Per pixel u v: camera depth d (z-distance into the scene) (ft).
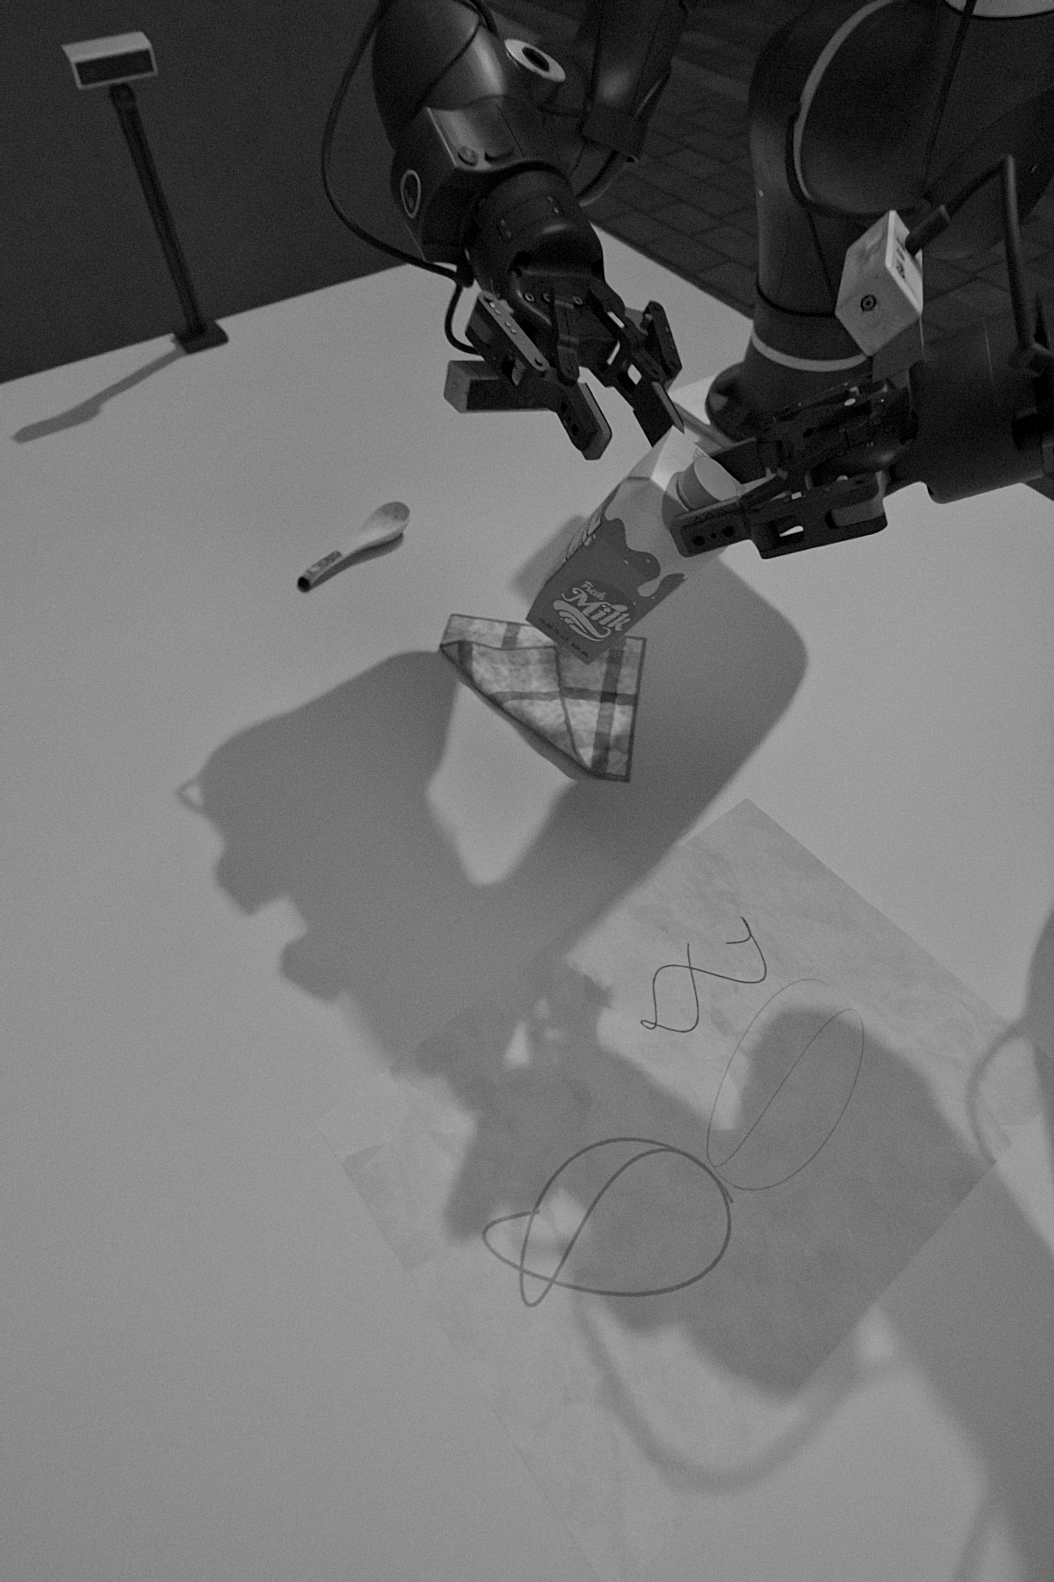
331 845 2.209
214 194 7.251
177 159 6.932
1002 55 1.751
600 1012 1.936
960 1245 1.654
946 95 1.512
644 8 1.803
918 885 2.117
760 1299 1.605
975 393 1.167
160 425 3.365
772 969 1.992
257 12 6.584
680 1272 1.633
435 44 1.614
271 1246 1.669
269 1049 1.898
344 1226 1.688
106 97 6.412
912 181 2.034
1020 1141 1.764
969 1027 1.905
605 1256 1.650
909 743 2.380
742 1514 1.426
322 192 7.730
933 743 2.379
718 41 14.775
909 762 2.341
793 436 1.461
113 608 2.748
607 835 2.216
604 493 3.069
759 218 2.747
